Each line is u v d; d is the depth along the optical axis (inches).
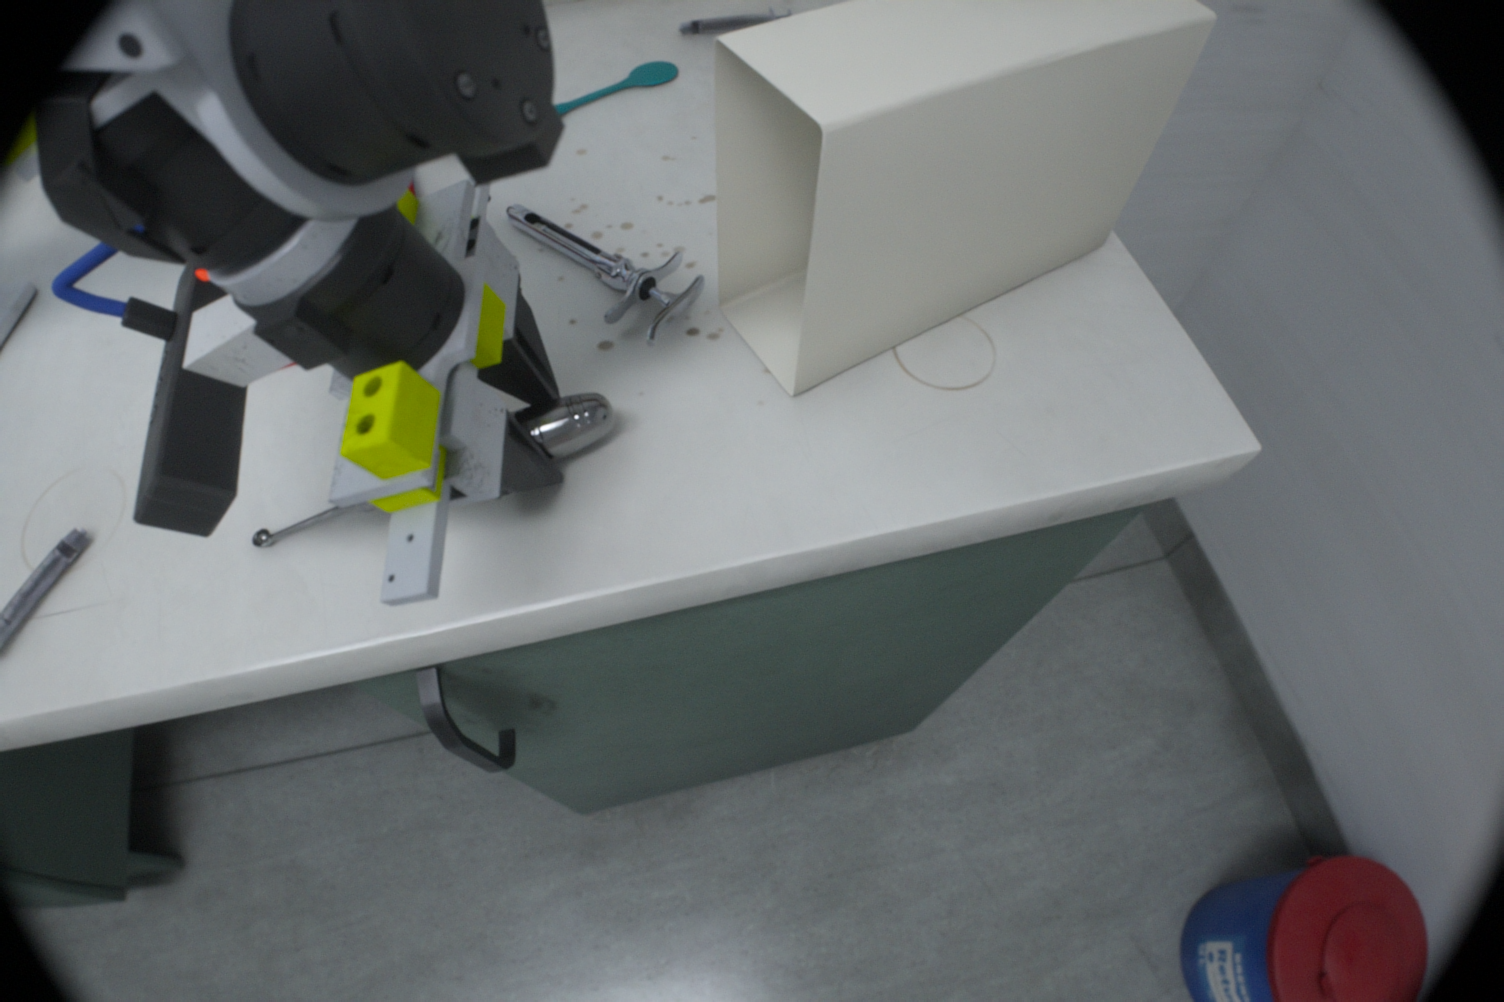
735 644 19.28
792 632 19.58
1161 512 52.94
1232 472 14.97
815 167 13.88
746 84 11.51
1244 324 41.66
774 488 13.62
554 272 16.22
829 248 11.43
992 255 14.39
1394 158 29.22
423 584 9.29
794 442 14.12
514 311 11.94
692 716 25.20
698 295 15.44
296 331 8.09
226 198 6.83
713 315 15.66
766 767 39.88
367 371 9.46
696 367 14.97
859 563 14.16
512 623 12.62
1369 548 36.10
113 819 36.76
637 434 14.15
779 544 13.06
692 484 13.63
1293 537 41.35
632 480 13.65
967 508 13.48
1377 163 30.27
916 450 14.07
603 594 12.59
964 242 13.44
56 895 31.43
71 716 11.58
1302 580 41.23
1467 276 27.21
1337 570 38.51
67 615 12.11
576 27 21.53
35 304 16.00
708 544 13.04
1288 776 44.41
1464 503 29.99
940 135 10.66
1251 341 41.44
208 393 9.14
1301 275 36.75
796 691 25.73
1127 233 39.65
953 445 14.14
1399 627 34.90
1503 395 26.78
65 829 32.72
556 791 31.41
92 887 33.46
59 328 15.56
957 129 10.75
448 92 5.36
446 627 12.25
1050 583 21.62
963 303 15.34
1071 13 11.24
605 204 17.35
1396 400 32.76
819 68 10.05
